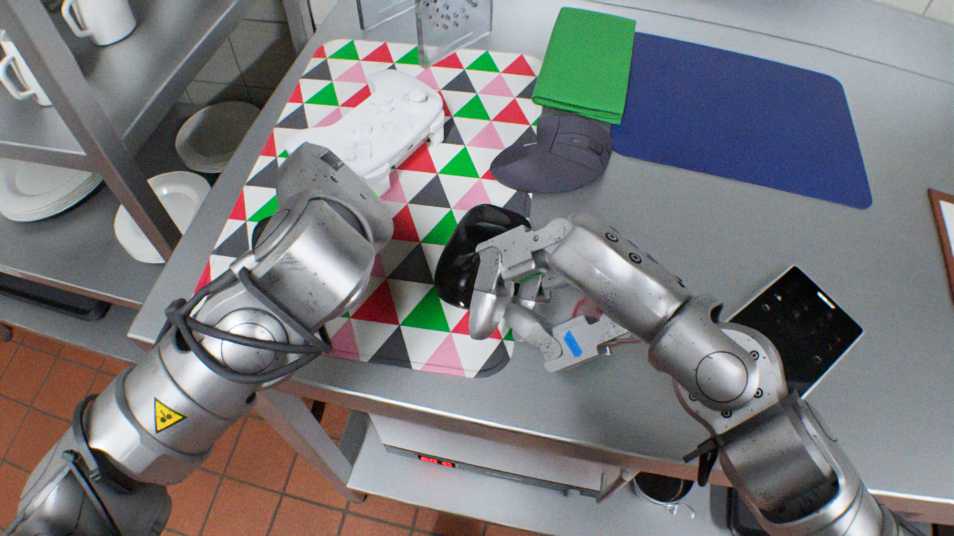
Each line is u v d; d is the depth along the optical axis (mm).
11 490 1139
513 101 589
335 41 651
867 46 649
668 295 297
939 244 494
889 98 620
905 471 373
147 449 249
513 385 416
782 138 567
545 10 693
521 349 432
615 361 427
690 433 395
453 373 419
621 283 299
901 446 384
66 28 627
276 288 258
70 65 421
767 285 466
